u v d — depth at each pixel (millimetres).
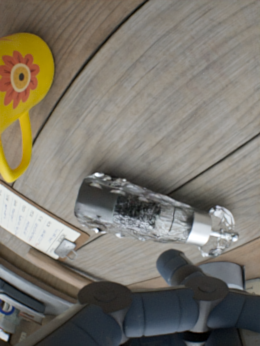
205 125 188
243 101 165
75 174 252
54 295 544
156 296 60
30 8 123
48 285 577
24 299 581
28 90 136
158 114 189
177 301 58
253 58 136
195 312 56
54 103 194
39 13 128
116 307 54
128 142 213
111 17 133
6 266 488
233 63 144
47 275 595
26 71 125
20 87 124
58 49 155
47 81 161
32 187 282
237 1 104
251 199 237
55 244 374
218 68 151
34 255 393
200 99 173
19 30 139
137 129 202
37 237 371
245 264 340
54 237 356
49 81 164
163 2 119
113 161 232
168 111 185
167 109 184
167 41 143
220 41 134
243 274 344
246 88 156
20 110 142
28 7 122
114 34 144
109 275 435
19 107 136
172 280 98
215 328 56
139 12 128
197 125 190
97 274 443
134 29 139
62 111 199
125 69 165
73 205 292
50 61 153
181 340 62
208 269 334
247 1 101
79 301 55
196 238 218
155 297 59
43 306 623
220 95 166
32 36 134
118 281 452
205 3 113
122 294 60
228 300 56
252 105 165
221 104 172
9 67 107
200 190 240
